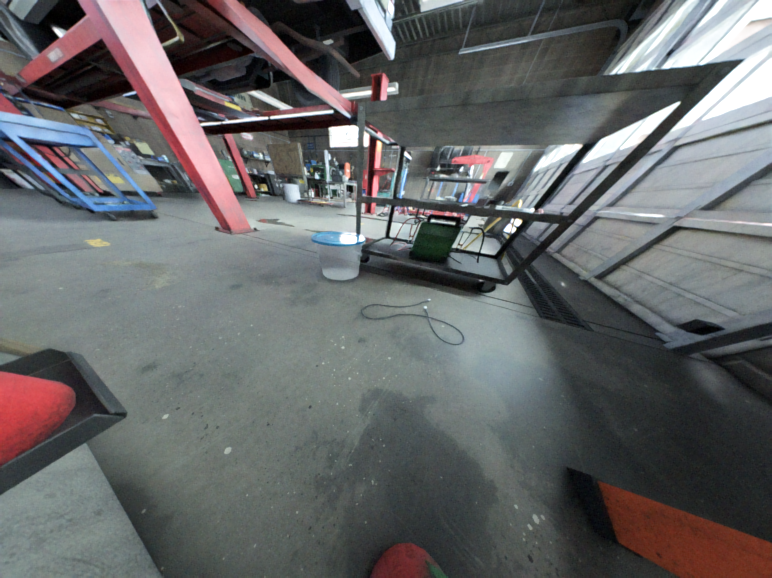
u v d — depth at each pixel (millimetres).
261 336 543
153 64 898
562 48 3279
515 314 763
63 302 608
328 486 280
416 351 538
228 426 339
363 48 1926
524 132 636
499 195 5125
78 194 1407
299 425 349
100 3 738
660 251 883
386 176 6128
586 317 787
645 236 958
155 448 304
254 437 327
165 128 1061
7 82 2125
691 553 192
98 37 1273
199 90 2029
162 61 915
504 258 1535
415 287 915
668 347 641
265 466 295
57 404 148
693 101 354
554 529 260
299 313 655
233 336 534
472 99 477
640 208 1069
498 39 3498
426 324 656
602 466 329
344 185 4247
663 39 1744
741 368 546
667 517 215
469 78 3968
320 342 540
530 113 503
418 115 576
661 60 1558
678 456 352
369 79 4687
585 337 661
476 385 454
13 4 1599
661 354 612
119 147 3030
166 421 338
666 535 210
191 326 557
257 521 246
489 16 3286
